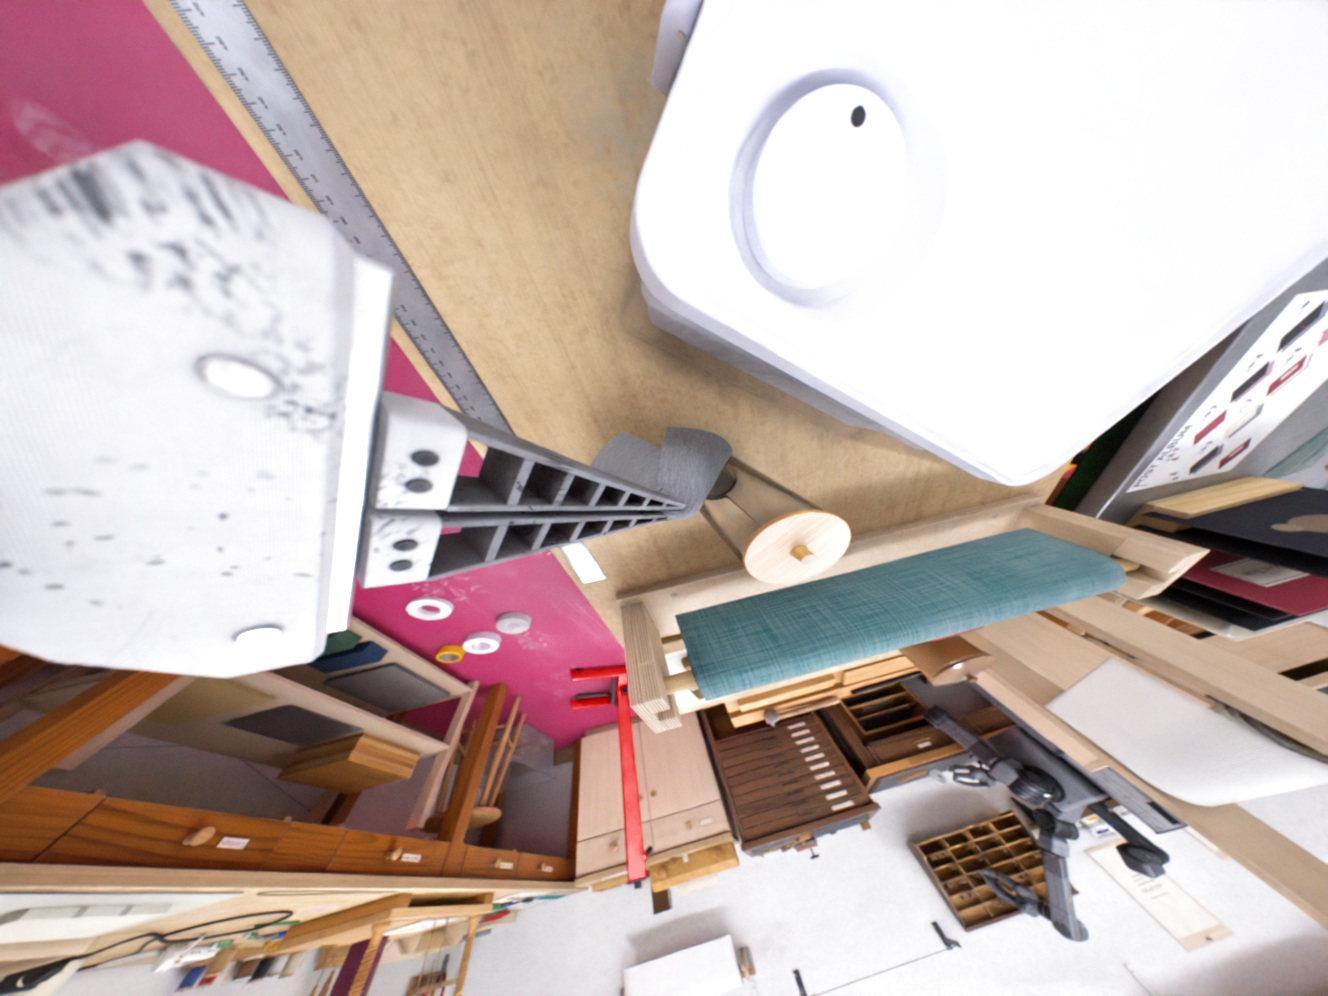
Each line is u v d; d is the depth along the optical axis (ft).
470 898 4.082
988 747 4.491
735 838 5.836
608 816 6.132
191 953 2.854
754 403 0.983
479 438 0.223
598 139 0.604
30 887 1.632
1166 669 1.271
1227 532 1.396
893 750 5.686
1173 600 1.628
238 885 2.236
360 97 0.527
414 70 0.522
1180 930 4.558
